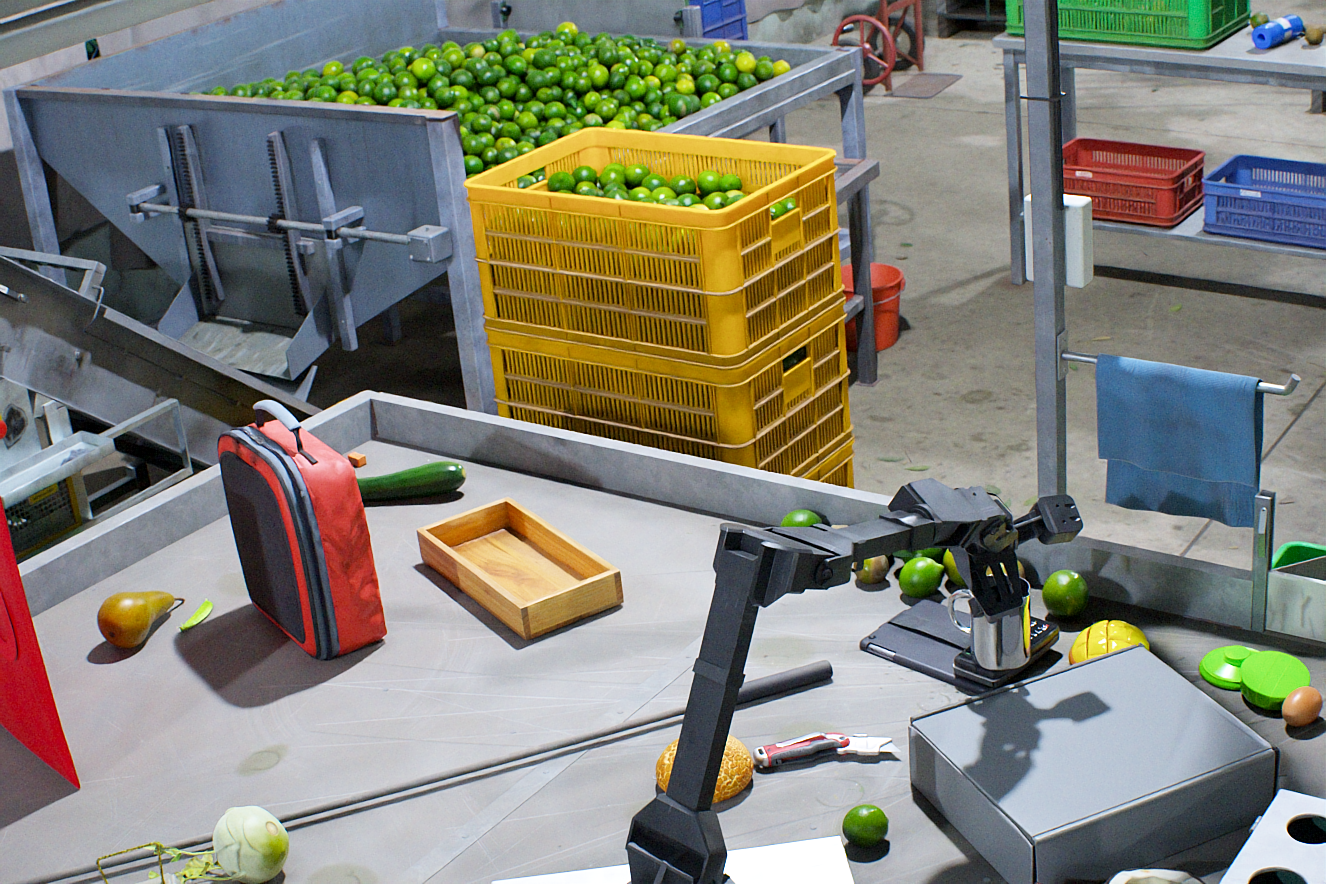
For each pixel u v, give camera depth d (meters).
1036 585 2.478
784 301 3.554
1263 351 4.921
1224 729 1.978
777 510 2.698
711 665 1.744
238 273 4.613
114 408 3.965
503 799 2.155
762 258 3.470
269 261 4.525
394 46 5.982
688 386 3.531
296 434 2.396
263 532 2.445
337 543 2.408
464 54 4.903
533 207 3.577
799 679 2.300
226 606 2.653
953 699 2.251
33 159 4.939
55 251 5.055
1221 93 7.326
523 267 3.649
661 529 2.739
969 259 5.787
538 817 2.117
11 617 2.192
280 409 2.424
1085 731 2.009
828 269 3.665
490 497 2.894
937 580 2.458
